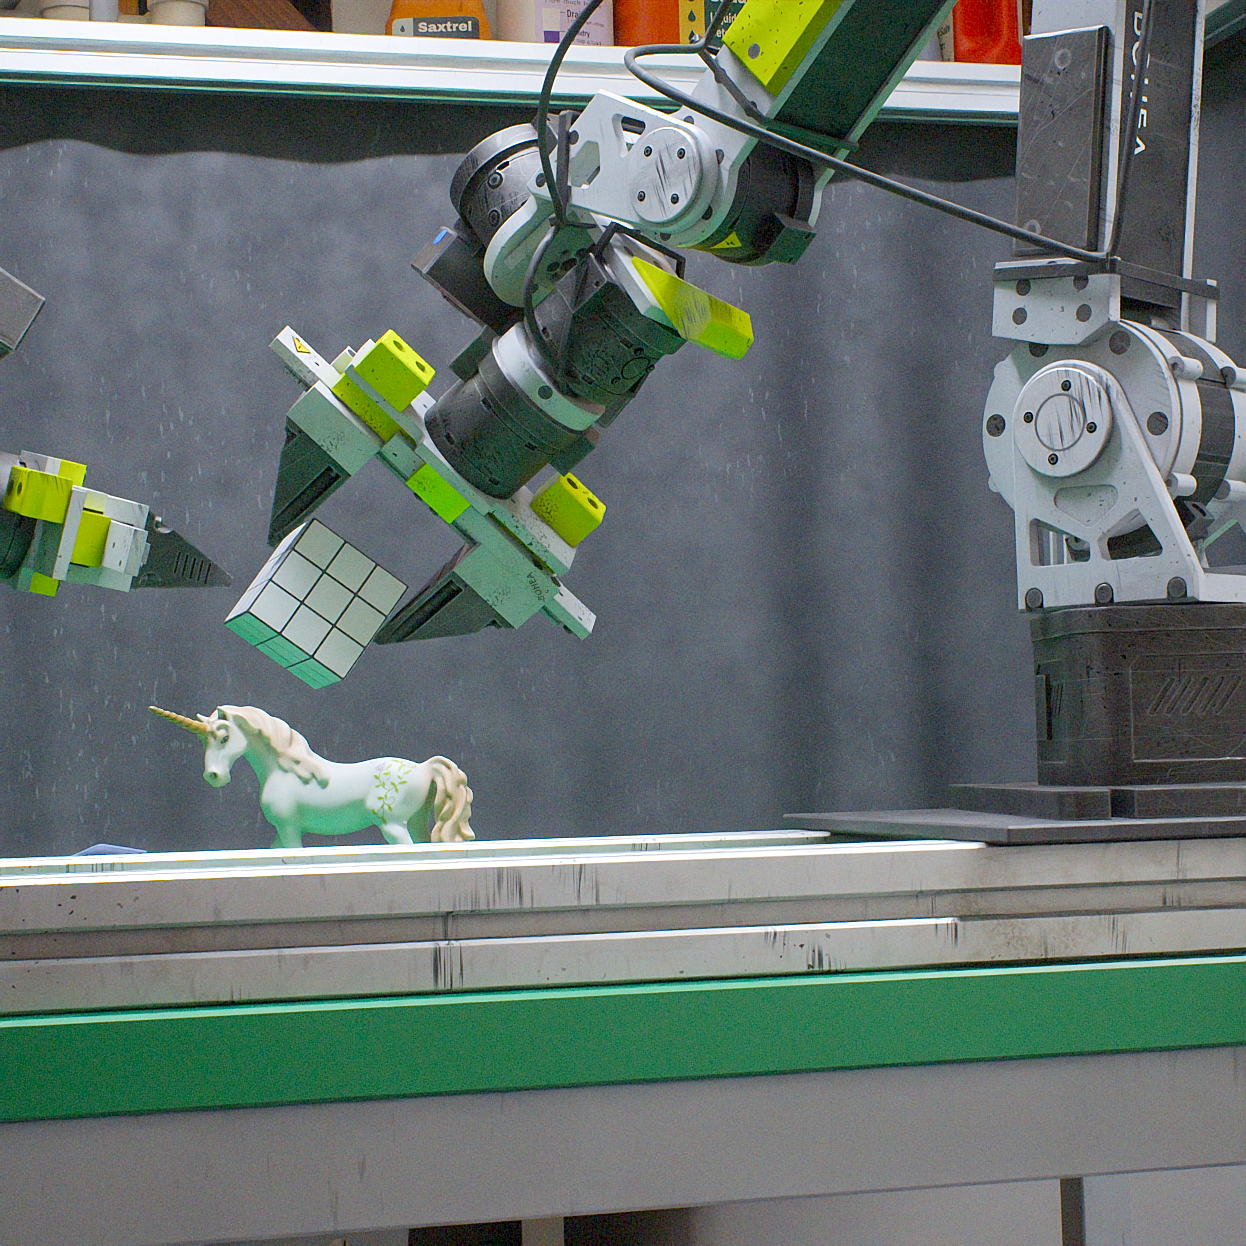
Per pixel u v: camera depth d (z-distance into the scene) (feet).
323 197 6.017
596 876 2.494
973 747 6.380
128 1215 2.352
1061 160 2.986
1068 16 3.003
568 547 3.818
